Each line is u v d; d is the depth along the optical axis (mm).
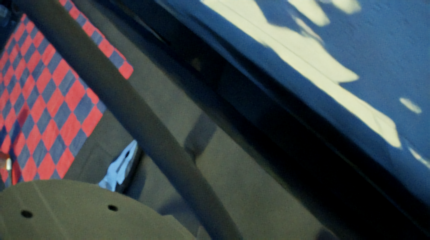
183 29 1894
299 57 334
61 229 78
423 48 124
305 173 934
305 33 245
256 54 581
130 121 58
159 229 97
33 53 641
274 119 1478
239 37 557
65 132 511
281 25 279
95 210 92
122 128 454
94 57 54
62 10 52
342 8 157
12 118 612
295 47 310
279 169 483
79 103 515
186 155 63
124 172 409
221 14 484
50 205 84
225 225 68
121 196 104
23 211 77
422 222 767
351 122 417
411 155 296
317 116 677
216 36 899
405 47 137
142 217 99
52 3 51
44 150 526
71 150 491
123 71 486
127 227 91
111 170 421
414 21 114
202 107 454
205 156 381
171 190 389
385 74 185
